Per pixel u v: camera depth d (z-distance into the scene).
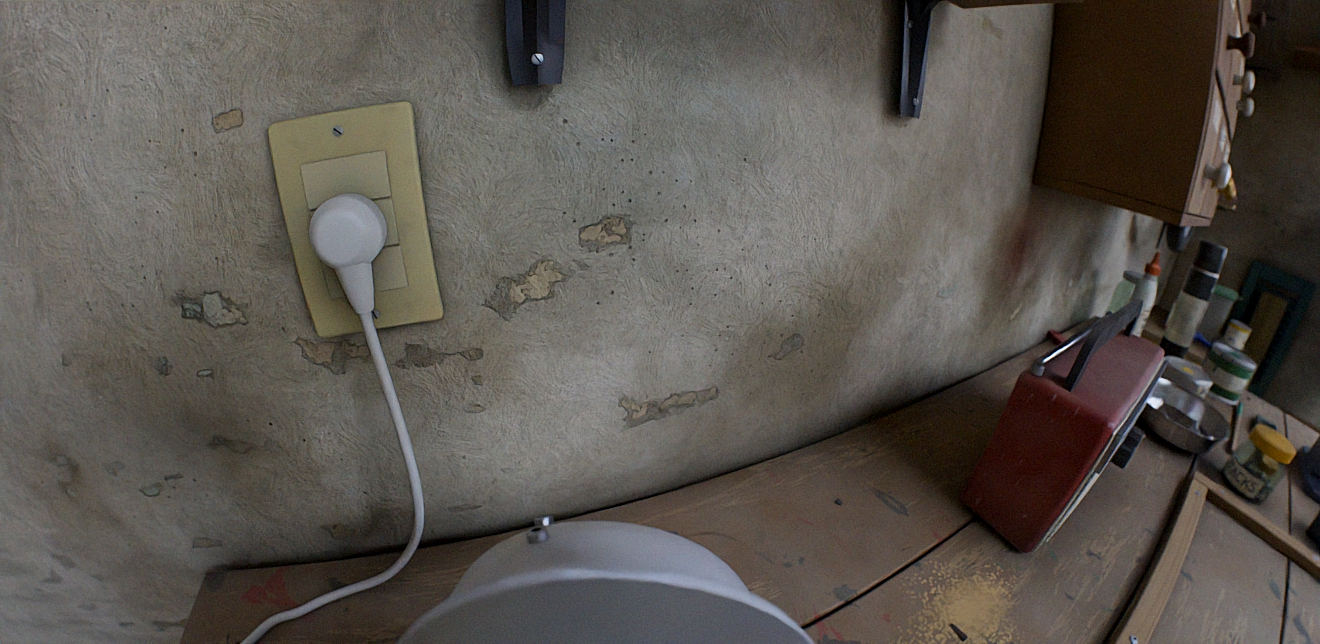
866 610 0.235
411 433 0.249
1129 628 0.160
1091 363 0.253
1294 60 0.474
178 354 0.168
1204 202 0.299
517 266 0.233
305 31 0.141
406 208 0.192
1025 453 0.247
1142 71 0.241
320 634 0.197
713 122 0.239
